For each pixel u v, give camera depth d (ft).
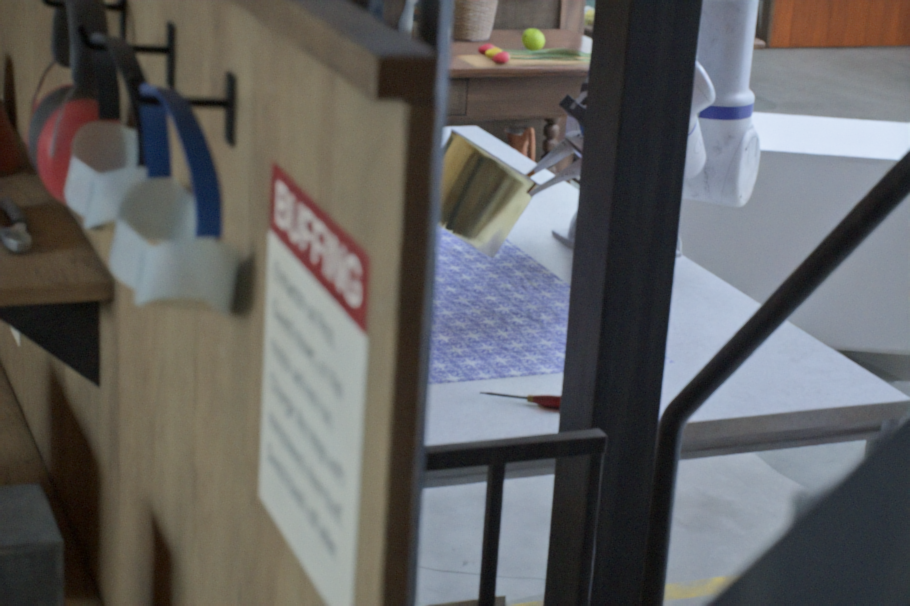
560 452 7.482
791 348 10.840
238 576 4.684
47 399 7.374
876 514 2.424
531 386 9.995
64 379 6.974
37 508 5.328
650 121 7.467
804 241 17.265
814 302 17.448
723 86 11.768
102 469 6.349
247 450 4.526
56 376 7.134
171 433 5.306
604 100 7.532
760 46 20.535
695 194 12.039
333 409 3.848
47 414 7.397
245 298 4.457
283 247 4.120
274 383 4.256
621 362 7.784
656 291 7.735
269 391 4.300
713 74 11.748
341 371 3.782
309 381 3.996
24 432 7.811
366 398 3.649
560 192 13.780
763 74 31.344
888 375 17.819
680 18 7.368
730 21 11.636
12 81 7.726
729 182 11.851
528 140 18.840
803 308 17.470
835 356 10.757
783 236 17.257
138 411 5.722
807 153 17.001
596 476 7.596
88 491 6.631
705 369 7.139
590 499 7.622
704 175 11.903
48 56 6.861
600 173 7.607
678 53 7.415
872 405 10.092
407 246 3.430
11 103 7.790
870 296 17.410
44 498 5.393
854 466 2.465
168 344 5.272
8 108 7.878
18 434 7.788
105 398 6.219
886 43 34.542
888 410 10.146
